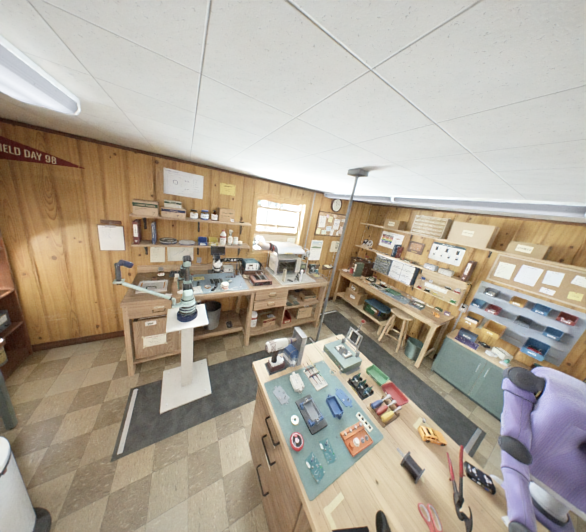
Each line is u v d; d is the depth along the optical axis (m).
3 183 1.534
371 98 0.455
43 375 1.752
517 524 0.646
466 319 2.379
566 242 1.878
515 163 0.693
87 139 1.663
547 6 0.225
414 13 0.257
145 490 1.200
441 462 0.883
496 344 2.294
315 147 0.892
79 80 0.615
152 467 1.301
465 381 2.257
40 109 1.029
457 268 2.629
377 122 0.564
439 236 2.697
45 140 1.569
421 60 0.328
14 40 0.462
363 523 0.670
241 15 0.301
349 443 0.880
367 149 0.803
